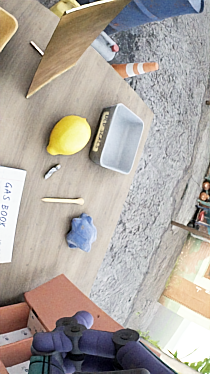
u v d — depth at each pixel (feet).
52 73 0.692
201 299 15.044
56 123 0.865
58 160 0.930
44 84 0.757
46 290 0.951
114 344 0.179
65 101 0.865
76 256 1.215
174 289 17.119
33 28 0.628
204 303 14.710
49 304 0.859
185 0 2.022
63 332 0.202
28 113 0.749
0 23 0.483
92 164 1.112
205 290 15.106
